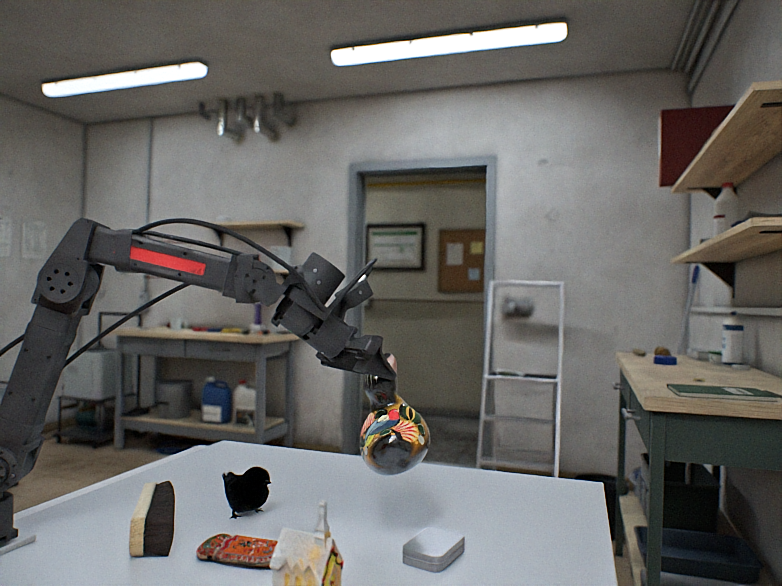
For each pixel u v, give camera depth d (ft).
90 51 10.974
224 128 13.503
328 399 13.359
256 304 13.533
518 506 3.241
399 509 3.158
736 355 6.625
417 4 9.011
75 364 13.725
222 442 4.507
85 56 11.220
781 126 5.068
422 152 12.721
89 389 13.579
